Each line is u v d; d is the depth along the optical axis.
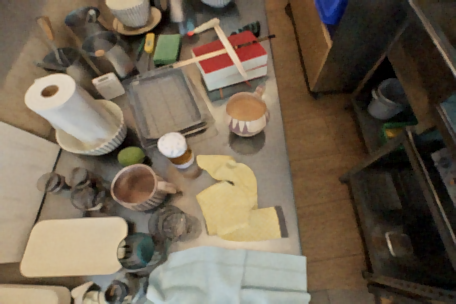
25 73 0.679
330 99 1.639
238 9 0.932
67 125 0.531
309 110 1.615
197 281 0.506
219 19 0.915
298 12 1.719
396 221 0.944
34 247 0.566
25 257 0.548
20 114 0.658
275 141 0.649
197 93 0.754
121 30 0.918
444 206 0.668
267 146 0.645
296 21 1.789
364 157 1.424
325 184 1.373
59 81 0.503
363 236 1.229
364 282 1.137
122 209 0.604
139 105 0.739
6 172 0.563
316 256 1.208
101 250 0.554
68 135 0.652
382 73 1.362
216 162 0.627
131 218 0.591
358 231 1.242
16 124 0.644
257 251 0.523
